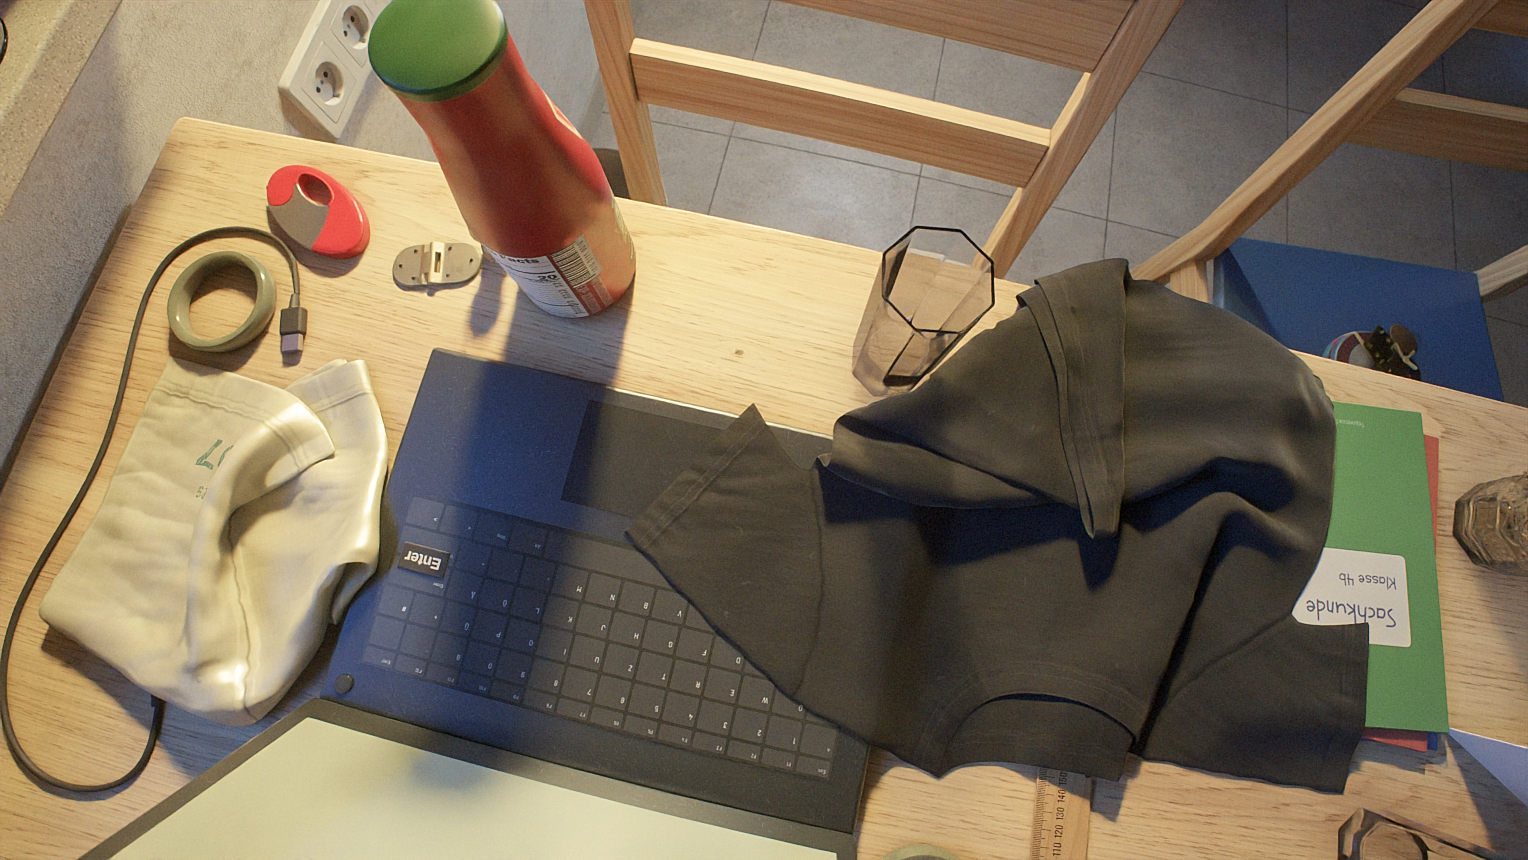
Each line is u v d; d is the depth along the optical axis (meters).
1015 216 0.607
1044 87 1.358
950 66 1.363
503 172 0.282
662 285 0.436
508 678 0.363
